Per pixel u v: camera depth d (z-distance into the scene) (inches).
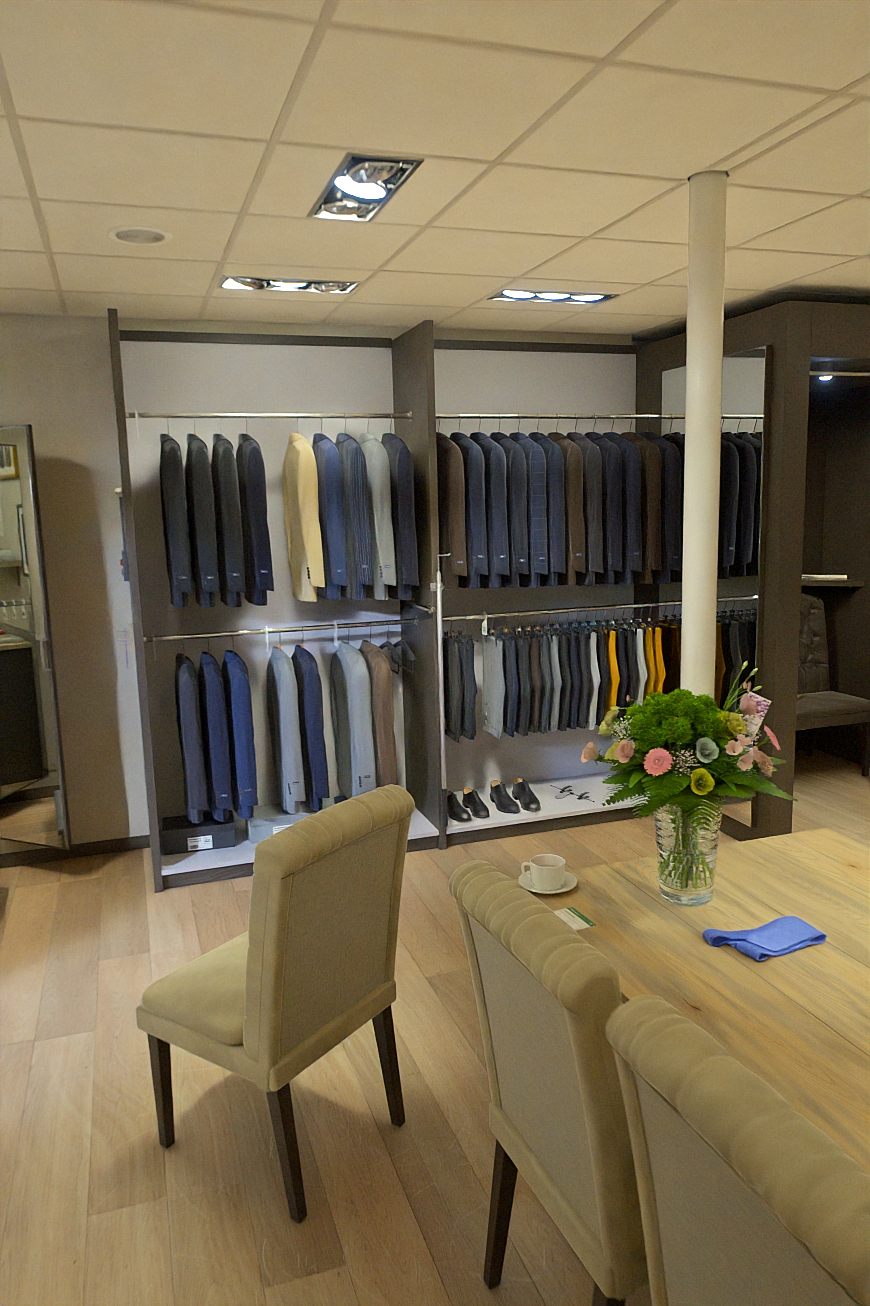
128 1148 99.54
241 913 156.12
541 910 65.49
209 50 72.32
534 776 211.38
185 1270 83.41
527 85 79.94
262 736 189.88
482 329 193.75
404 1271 82.68
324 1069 112.47
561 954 60.01
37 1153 99.15
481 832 185.68
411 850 181.37
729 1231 47.53
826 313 160.37
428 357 166.73
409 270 142.99
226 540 160.67
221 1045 89.61
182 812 186.96
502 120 87.21
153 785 162.44
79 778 181.50
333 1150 98.36
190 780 165.41
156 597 179.17
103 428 173.52
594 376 201.46
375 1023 100.75
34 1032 122.16
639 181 105.19
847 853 96.84
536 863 91.34
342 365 183.91
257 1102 106.60
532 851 179.96
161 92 79.38
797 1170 40.43
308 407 183.01
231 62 74.37
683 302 172.50
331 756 195.23
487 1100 105.85
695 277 104.95
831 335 161.36
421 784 190.28
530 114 86.01
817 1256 38.21
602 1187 61.26
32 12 66.09
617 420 204.77
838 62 77.26
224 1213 90.01
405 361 178.45
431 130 89.11
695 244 104.42
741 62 76.78
